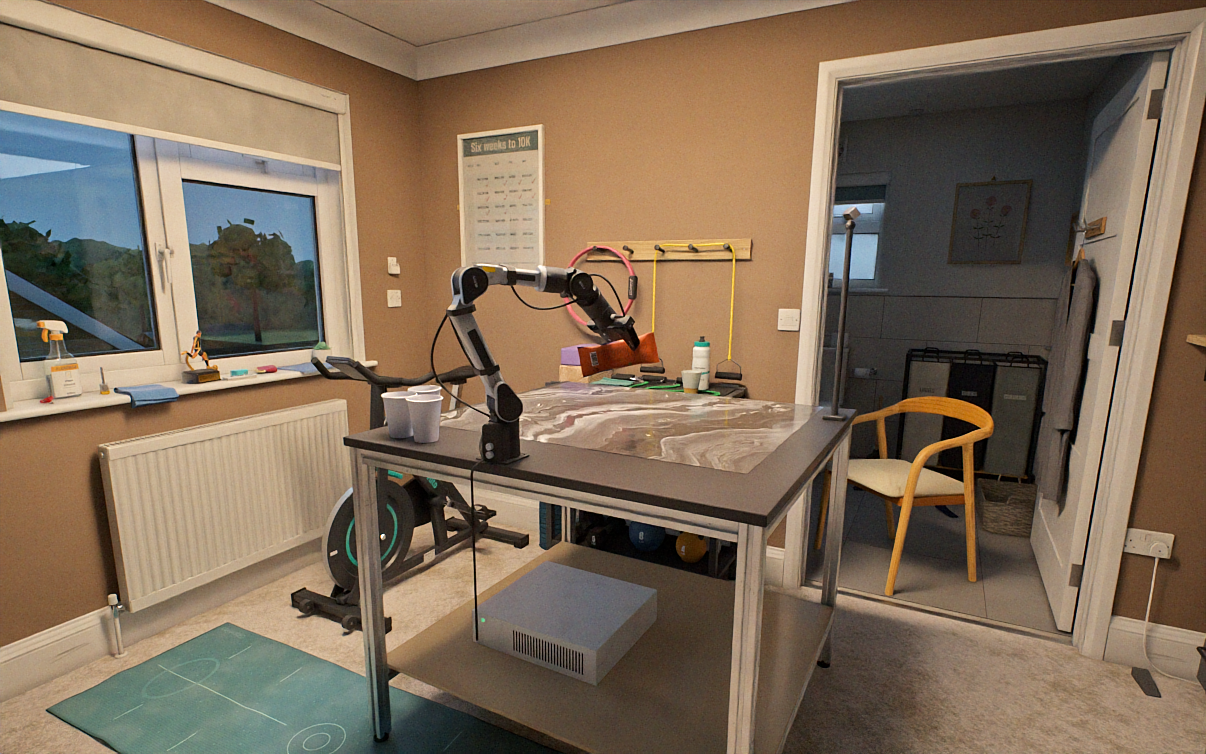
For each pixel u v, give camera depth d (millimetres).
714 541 2541
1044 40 2060
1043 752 1833
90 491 2170
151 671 2154
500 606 1936
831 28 2353
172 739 1843
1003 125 4100
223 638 2356
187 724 1905
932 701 2049
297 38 2667
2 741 1834
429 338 3530
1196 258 1994
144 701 2006
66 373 2148
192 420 2448
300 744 1827
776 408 2075
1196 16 1888
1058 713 1999
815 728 1920
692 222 2722
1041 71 3416
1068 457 2618
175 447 2315
